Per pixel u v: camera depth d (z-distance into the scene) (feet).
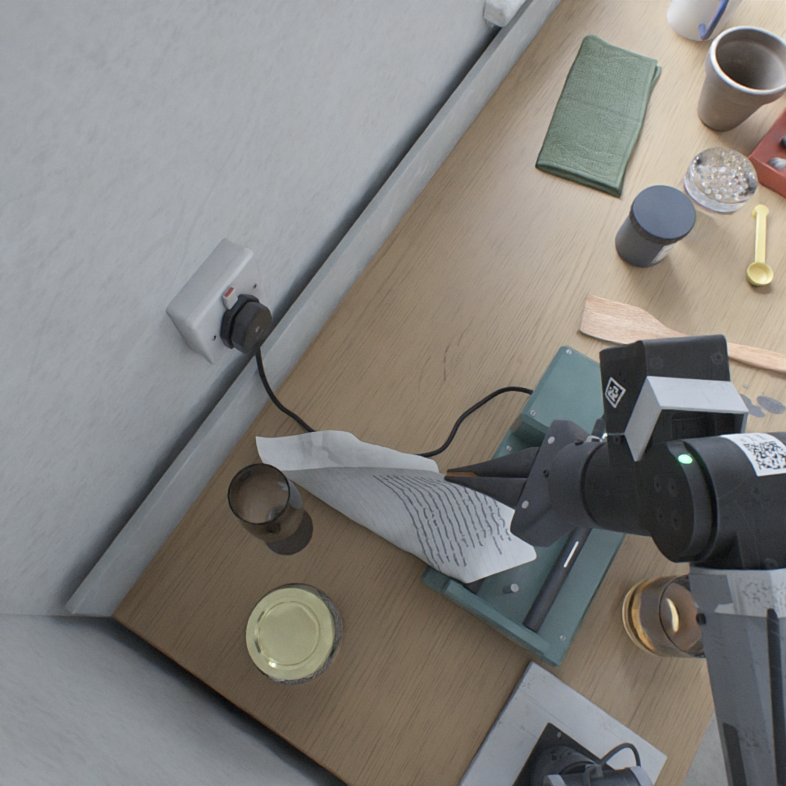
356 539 2.497
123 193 1.400
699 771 4.952
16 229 1.199
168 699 2.136
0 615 1.879
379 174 2.704
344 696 2.326
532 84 3.195
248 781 1.876
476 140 3.083
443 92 2.857
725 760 1.012
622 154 3.035
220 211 1.779
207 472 2.473
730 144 3.119
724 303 2.855
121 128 1.294
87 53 1.130
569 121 3.091
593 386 2.383
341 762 2.262
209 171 1.634
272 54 1.604
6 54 1.002
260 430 2.618
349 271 2.683
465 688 2.346
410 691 2.338
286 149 1.915
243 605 2.411
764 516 0.974
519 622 2.327
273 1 1.498
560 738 2.257
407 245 2.898
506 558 2.278
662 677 2.377
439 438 2.630
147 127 1.357
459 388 2.698
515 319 2.802
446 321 2.790
